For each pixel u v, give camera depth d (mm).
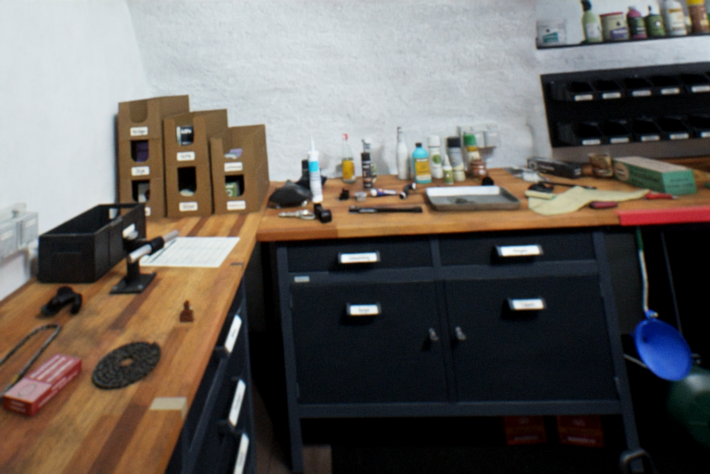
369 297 1402
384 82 2116
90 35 1702
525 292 1358
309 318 1413
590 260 1353
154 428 647
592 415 1378
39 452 620
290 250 1445
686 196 1439
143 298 1050
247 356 1274
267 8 2023
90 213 1426
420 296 1387
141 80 2138
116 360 808
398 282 1399
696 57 1999
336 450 1432
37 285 1172
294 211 1627
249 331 2147
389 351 1376
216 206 1672
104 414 683
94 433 647
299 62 2112
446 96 2105
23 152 1268
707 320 1542
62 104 1476
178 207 1675
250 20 2052
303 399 1384
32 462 604
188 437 773
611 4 2451
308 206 1675
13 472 591
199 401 844
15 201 1218
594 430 1373
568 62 2048
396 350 1375
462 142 2080
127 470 579
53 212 1376
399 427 1503
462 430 1469
